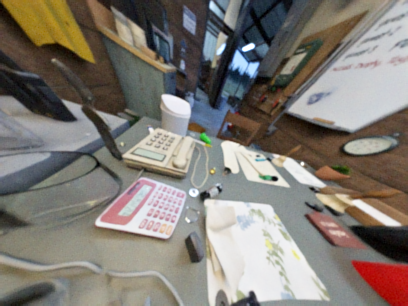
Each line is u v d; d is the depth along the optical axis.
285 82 1.212
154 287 0.170
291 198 0.452
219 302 0.177
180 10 2.363
